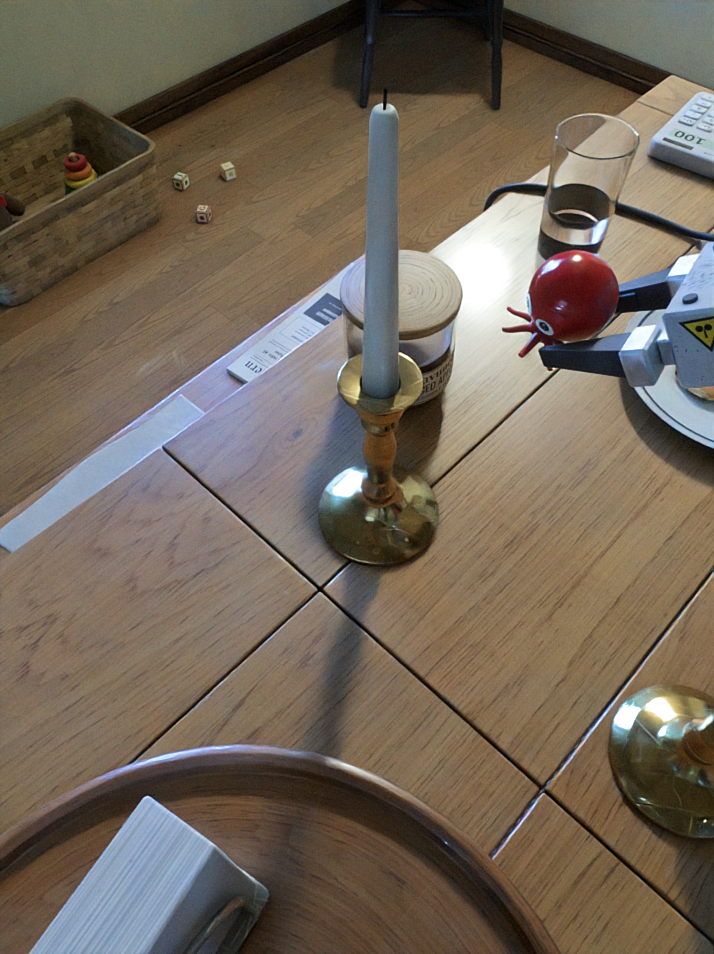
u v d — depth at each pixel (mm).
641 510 567
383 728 476
